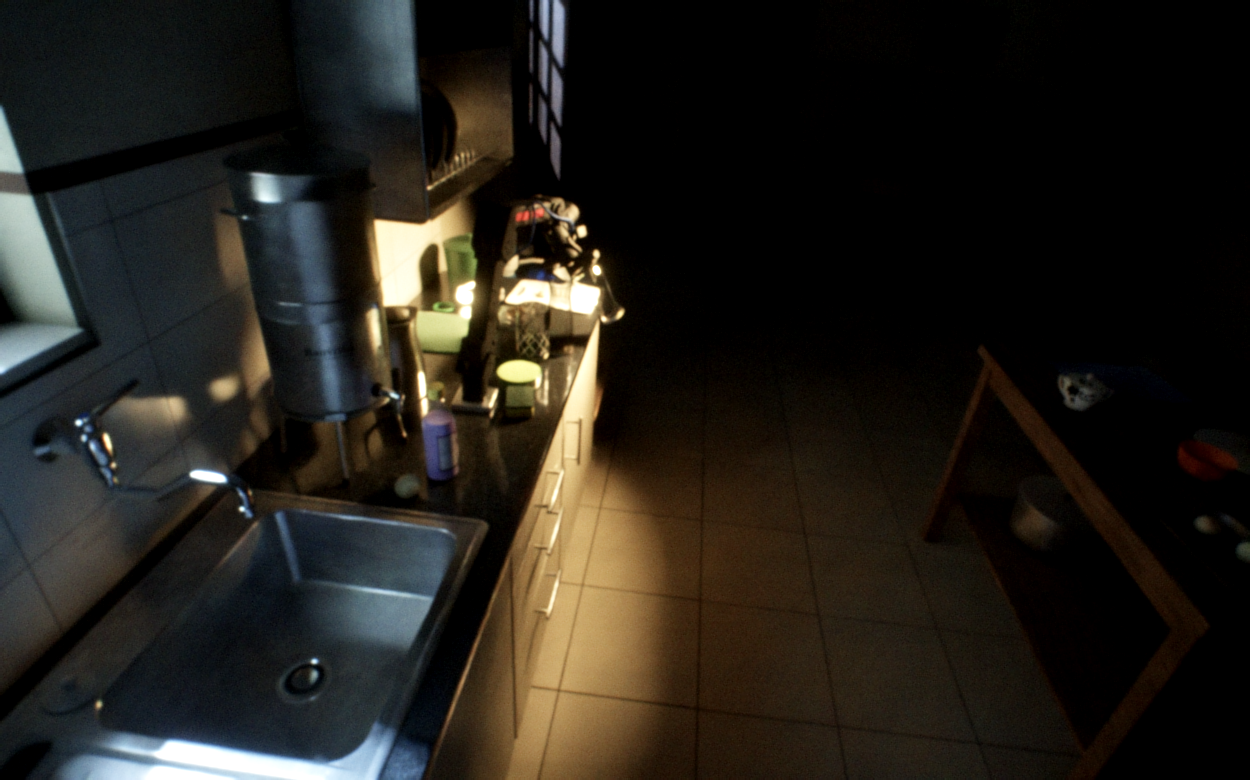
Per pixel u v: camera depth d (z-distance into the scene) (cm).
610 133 609.3
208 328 118.2
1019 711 194.0
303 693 108.1
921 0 537.5
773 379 364.1
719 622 214.4
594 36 486.9
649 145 611.5
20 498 85.9
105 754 81.0
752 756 175.5
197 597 103.9
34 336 89.5
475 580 111.3
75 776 78.5
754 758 175.1
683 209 637.2
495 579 111.9
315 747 100.6
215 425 123.0
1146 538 139.3
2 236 86.8
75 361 92.0
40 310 91.9
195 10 107.1
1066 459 167.8
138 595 101.8
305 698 107.3
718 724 182.9
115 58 93.4
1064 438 172.9
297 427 144.5
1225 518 145.1
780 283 498.6
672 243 560.9
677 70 578.9
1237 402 389.3
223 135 117.2
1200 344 454.2
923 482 291.8
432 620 103.1
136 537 106.7
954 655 210.2
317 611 122.7
